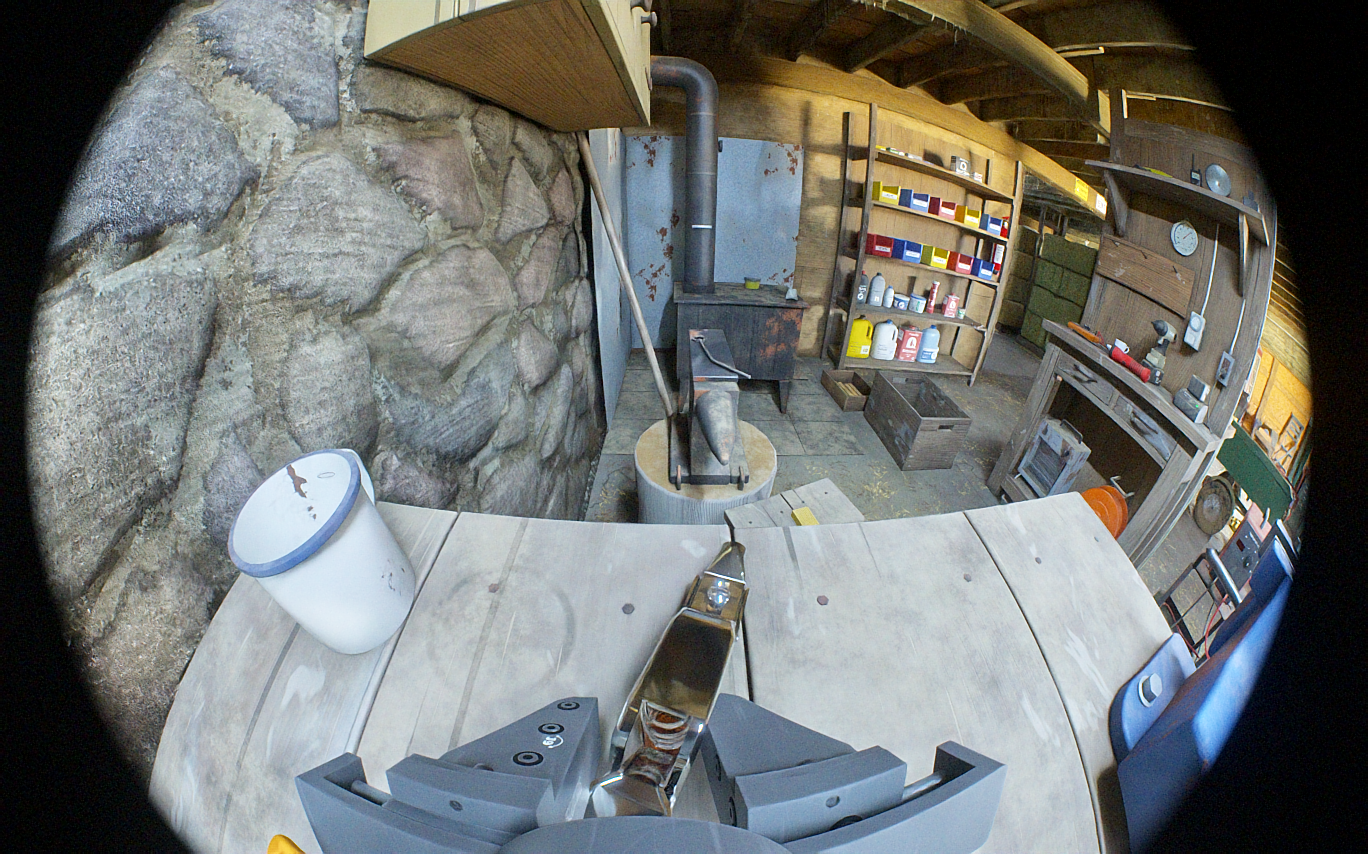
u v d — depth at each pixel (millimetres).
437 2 165
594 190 1026
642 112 690
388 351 394
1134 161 428
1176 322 457
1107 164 504
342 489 166
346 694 111
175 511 104
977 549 192
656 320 2571
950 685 123
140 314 63
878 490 1497
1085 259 2187
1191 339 367
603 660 153
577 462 1406
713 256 1740
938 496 1436
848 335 2235
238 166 117
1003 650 129
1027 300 3511
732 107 1798
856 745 110
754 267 2348
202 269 117
